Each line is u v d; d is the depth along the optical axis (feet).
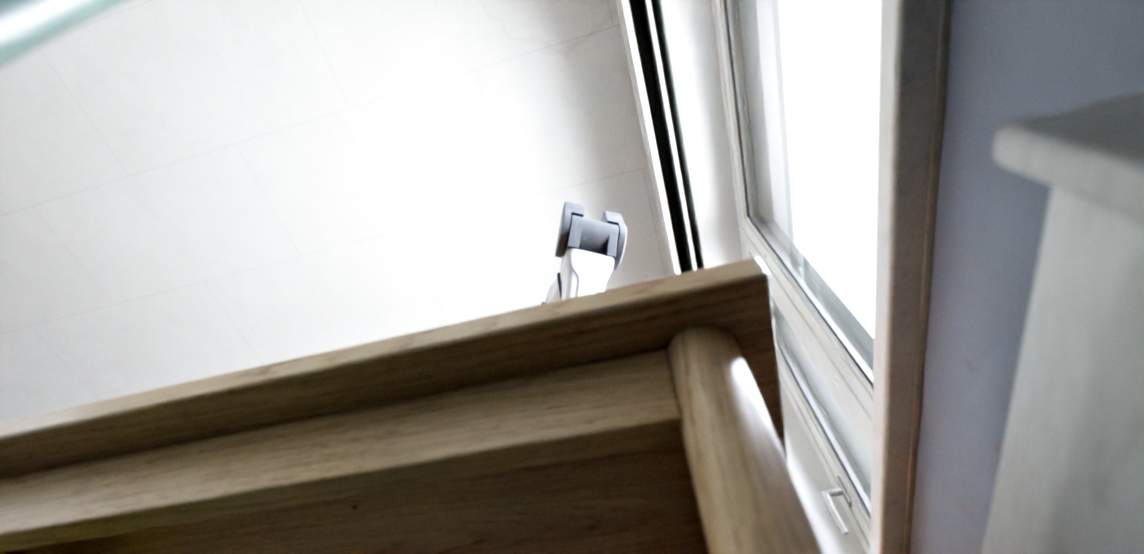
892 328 1.452
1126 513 0.507
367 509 1.430
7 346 9.764
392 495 1.396
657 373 1.045
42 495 1.290
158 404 1.267
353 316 9.075
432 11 6.627
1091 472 0.540
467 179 7.731
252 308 9.082
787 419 5.514
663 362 1.069
